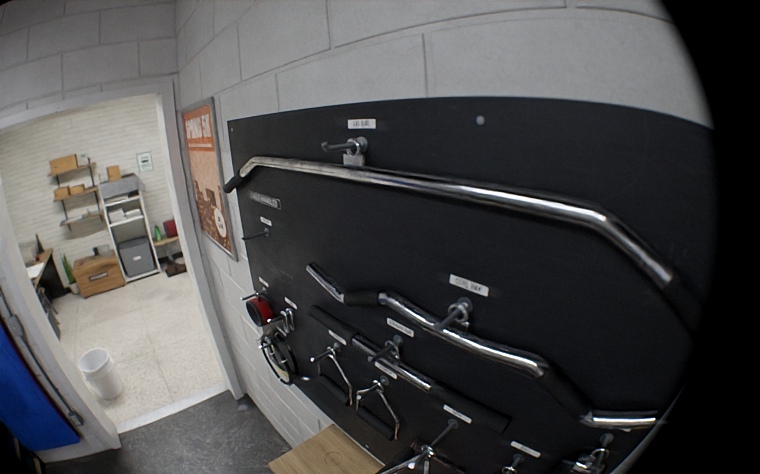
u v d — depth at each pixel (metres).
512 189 0.295
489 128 0.323
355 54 0.472
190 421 1.754
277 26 0.618
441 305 0.445
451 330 0.405
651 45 0.143
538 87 0.273
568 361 0.286
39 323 1.103
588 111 0.224
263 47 0.684
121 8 1.074
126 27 1.126
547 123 0.265
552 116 0.258
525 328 0.335
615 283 0.231
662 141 0.162
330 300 0.698
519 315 0.341
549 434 0.306
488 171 0.339
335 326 0.651
